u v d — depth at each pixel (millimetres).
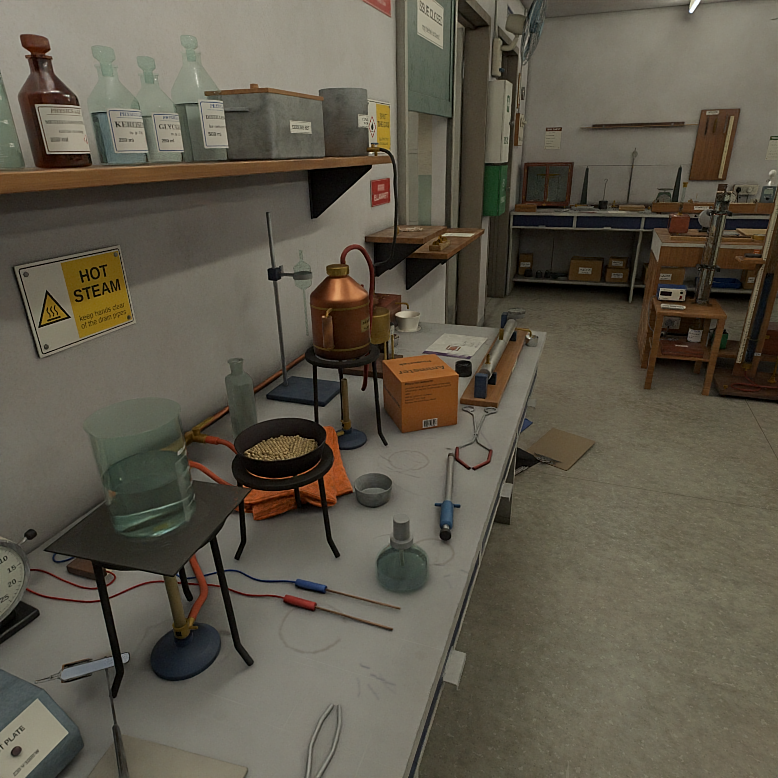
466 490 997
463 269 4121
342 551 851
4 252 785
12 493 839
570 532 2105
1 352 797
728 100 4805
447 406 1211
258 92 1022
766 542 2032
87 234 909
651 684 1505
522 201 5402
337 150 1458
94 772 547
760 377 3333
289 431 865
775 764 1306
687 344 3297
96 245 928
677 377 3486
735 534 2077
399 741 576
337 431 1182
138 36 959
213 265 1221
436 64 2495
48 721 541
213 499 633
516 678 1530
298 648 686
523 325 4565
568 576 1890
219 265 1241
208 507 619
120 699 626
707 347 3634
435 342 1760
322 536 885
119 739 563
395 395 1210
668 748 1345
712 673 1533
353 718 600
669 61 4838
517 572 1912
